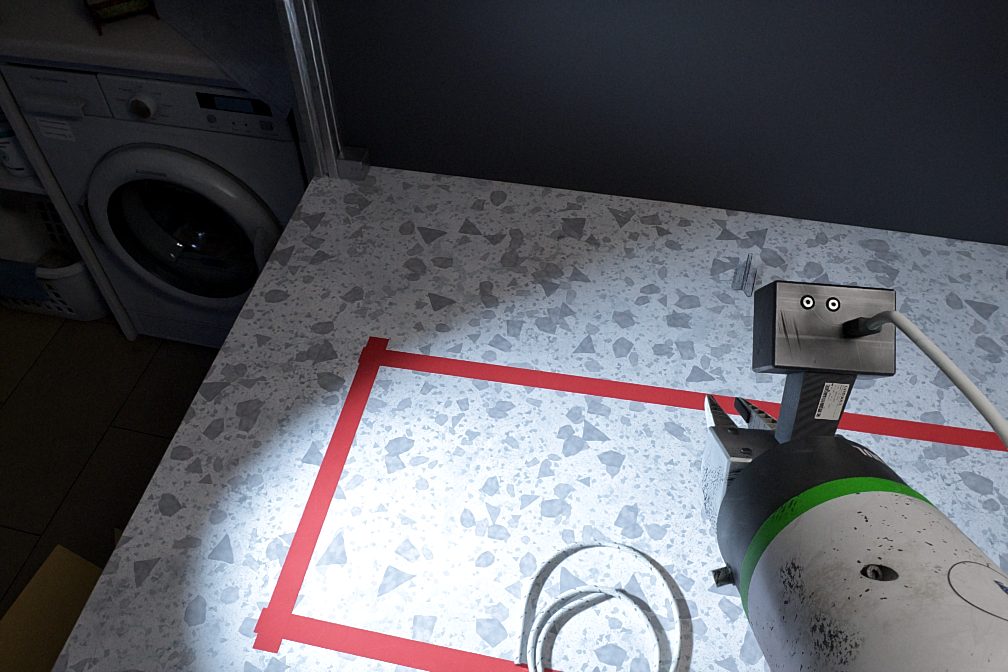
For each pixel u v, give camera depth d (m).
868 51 0.946
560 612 0.778
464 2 1.001
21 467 1.876
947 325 1.020
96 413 1.976
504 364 0.983
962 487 0.868
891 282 1.069
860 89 0.984
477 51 1.050
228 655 0.758
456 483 0.877
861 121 1.016
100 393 2.016
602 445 0.908
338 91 1.140
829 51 0.956
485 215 1.159
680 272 1.083
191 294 1.859
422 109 1.136
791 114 1.029
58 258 2.295
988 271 1.082
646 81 1.035
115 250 1.787
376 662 0.754
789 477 0.385
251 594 0.797
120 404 1.994
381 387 0.962
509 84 1.078
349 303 1.050
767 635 0.338
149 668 0.750
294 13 1.023
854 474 0.371
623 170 1.148
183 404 1.993
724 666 0.749
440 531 0.841
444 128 1.154
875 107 0.998
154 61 1.376
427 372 0.976
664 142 1.099
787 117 1.033
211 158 1.572
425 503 0.862
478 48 1.046
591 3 0.970
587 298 1.053
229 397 0.953
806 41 0.952
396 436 0.917
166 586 0.802
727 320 1.027
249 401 0.950
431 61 1.074
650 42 0.993
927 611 0.273
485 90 1.092
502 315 1.035
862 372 0.411
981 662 0.250
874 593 0.292
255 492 0.871
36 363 2.080
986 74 0.936
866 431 0.917
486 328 1.021
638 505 0.859
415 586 0.802
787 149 1.069
